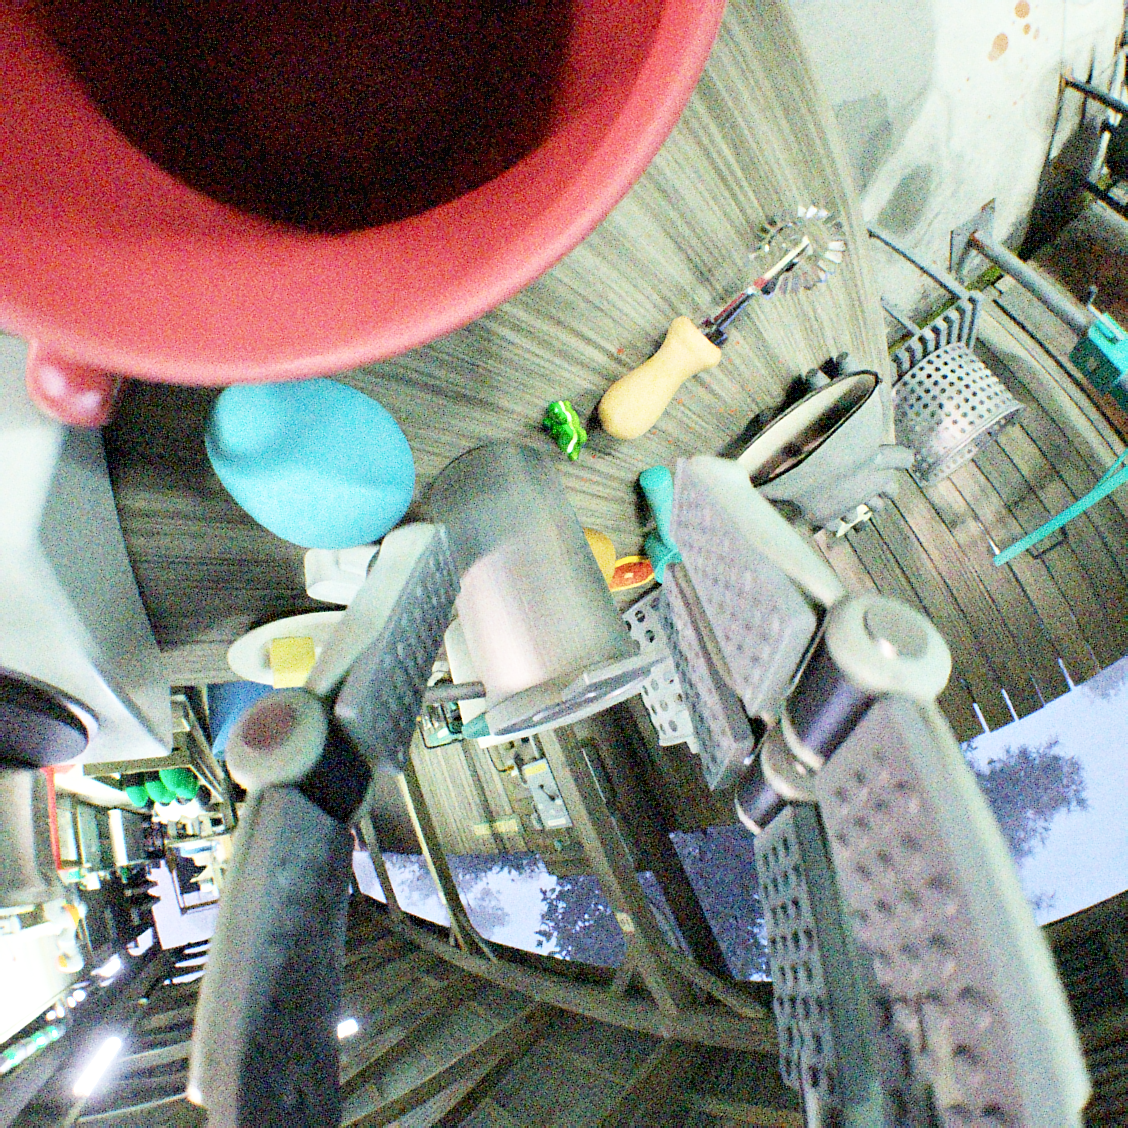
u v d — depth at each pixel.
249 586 0.193
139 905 3.221
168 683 0.192
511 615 0.155
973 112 0.509
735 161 0.101
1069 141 0.525
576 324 0.148
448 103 0.062
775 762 0.052
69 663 0.071
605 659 0.151
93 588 0.078
